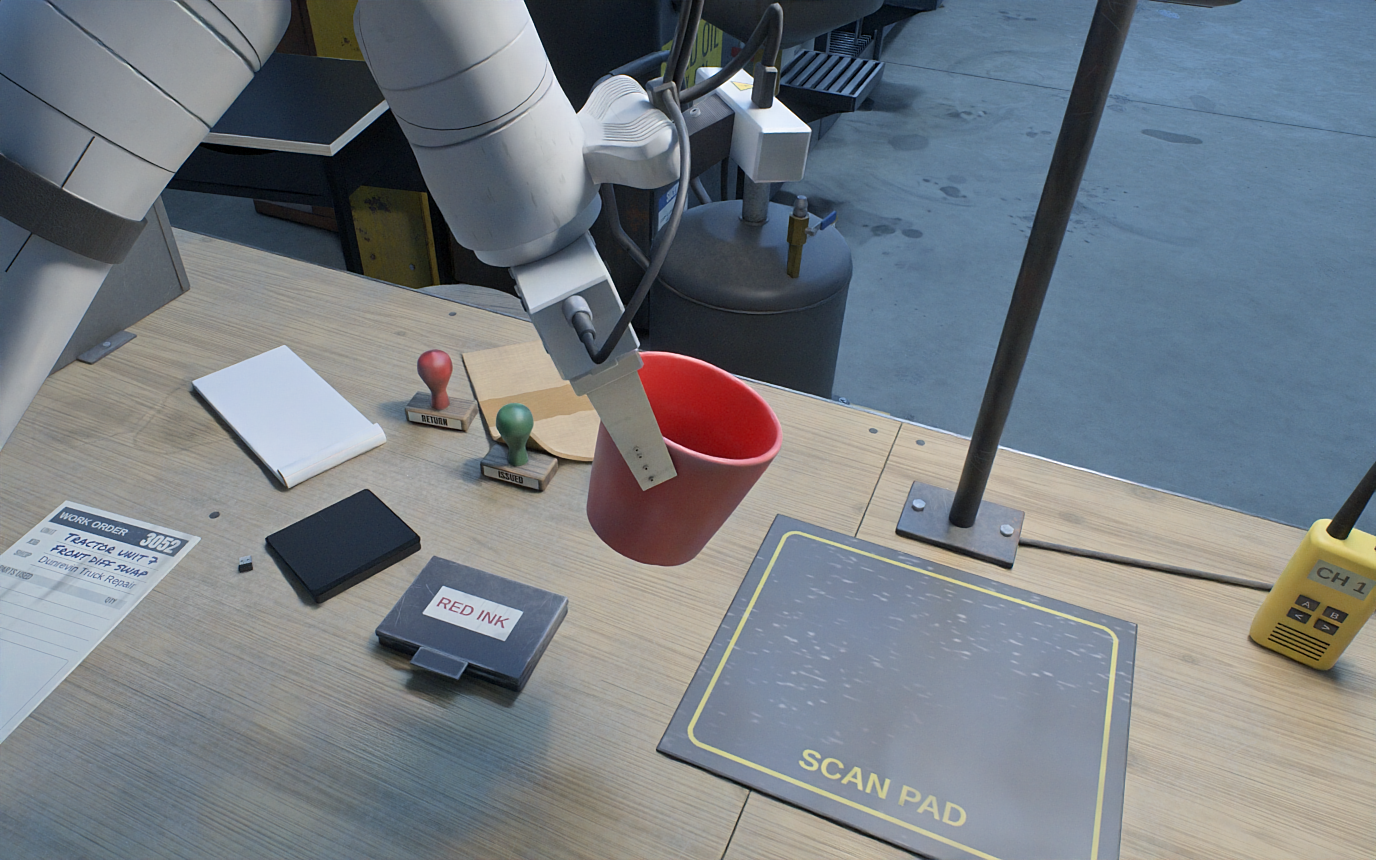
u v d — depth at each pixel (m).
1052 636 0.749
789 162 0.432
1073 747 0.673
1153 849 0.620
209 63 0.328
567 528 0.835
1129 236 3.331
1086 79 0.592
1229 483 2.340
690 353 1.983
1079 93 0.599
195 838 0.612
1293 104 4.359
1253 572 0.811
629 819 0.629
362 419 0.929
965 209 3.465
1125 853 0.617
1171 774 0.662
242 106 2.058
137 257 1.045
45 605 0.753
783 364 1.963
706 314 1.904
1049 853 0.613
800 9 1.528
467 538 0.823
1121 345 2.801
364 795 0.637
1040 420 2.518
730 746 0.668
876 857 0.612
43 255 0.324
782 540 0.824
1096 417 2.533
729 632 0.746
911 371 2.677
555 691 0.705
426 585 0.756
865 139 3.943
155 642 0.730
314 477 0.878
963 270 3.122
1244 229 3.391
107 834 0.613
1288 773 0.665
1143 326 2.883
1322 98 4.425
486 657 0.703
